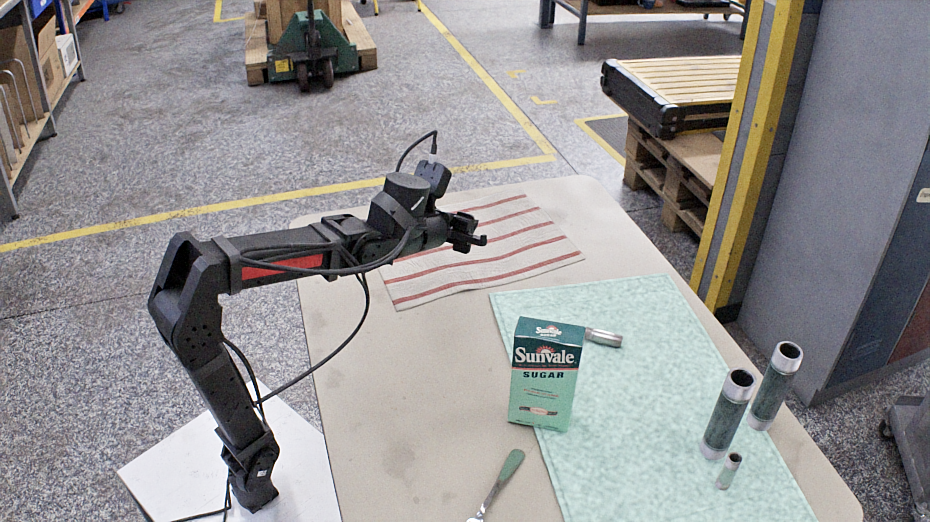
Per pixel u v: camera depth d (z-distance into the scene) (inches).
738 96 73.60
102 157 125.20
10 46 115.81
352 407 39.39
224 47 176.05
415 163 122.47
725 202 80.38
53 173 120.43
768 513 33.22
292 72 151.15
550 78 157.09
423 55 168.10
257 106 142.94
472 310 46.57
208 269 26.99
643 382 41.17
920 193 58.14
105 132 134.53
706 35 192.28
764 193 76.92
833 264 69.23
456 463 36.37
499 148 127.70
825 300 71.35
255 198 112.38
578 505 34.07
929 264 66.65
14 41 115.58
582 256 51.64
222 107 142.93
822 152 67.92
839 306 69.17
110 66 168.80
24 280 93.20
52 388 76.05
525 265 50.64
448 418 38.93
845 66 61.71
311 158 123.71
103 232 103.92
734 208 78.55
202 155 124.95
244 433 33.71
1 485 63.40
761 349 84.65
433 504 34.20
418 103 143.83
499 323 45.34
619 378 41.44
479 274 49.69
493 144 128.97
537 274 49.79
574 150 127.85
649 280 49.30
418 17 195.10
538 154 126.14
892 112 56.91
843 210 66.35
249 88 151.36
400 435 37.84
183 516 36.26
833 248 68.85
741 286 85.86
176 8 213.38
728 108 94.97
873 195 61.63
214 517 36.43
